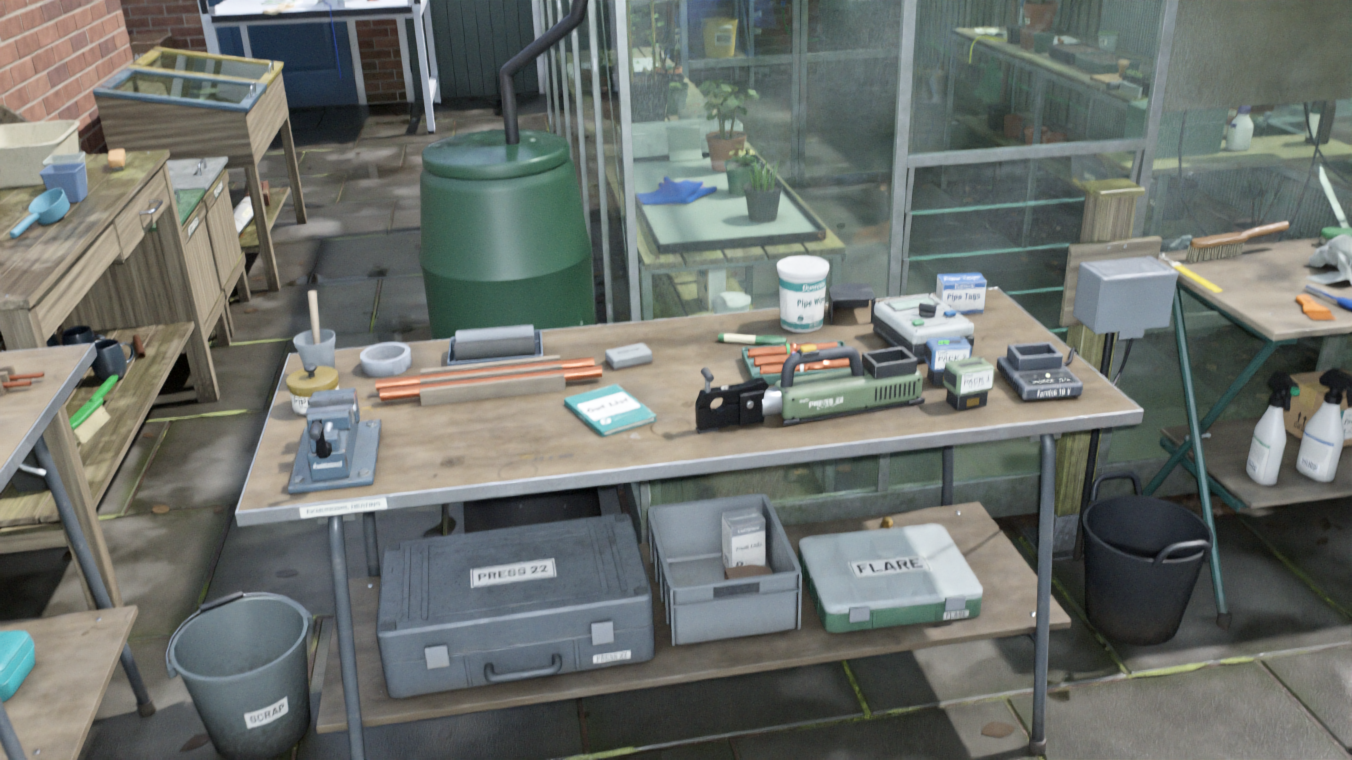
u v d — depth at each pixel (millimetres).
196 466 3489
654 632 2232
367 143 7154
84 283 2796
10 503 2741
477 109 7962
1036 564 2912
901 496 3023
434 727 2437
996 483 3060
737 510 2387
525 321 2643
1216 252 2710
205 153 4540
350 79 8130
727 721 2428
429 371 2103
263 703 2286
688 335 2292
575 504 2959
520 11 8137
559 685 2101
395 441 1922
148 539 3128
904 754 2328
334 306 4659
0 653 2112
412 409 2028
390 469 1837
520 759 2346
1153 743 2337
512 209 2543
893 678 2537
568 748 2370
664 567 2189
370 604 2339
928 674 2546
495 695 2081
